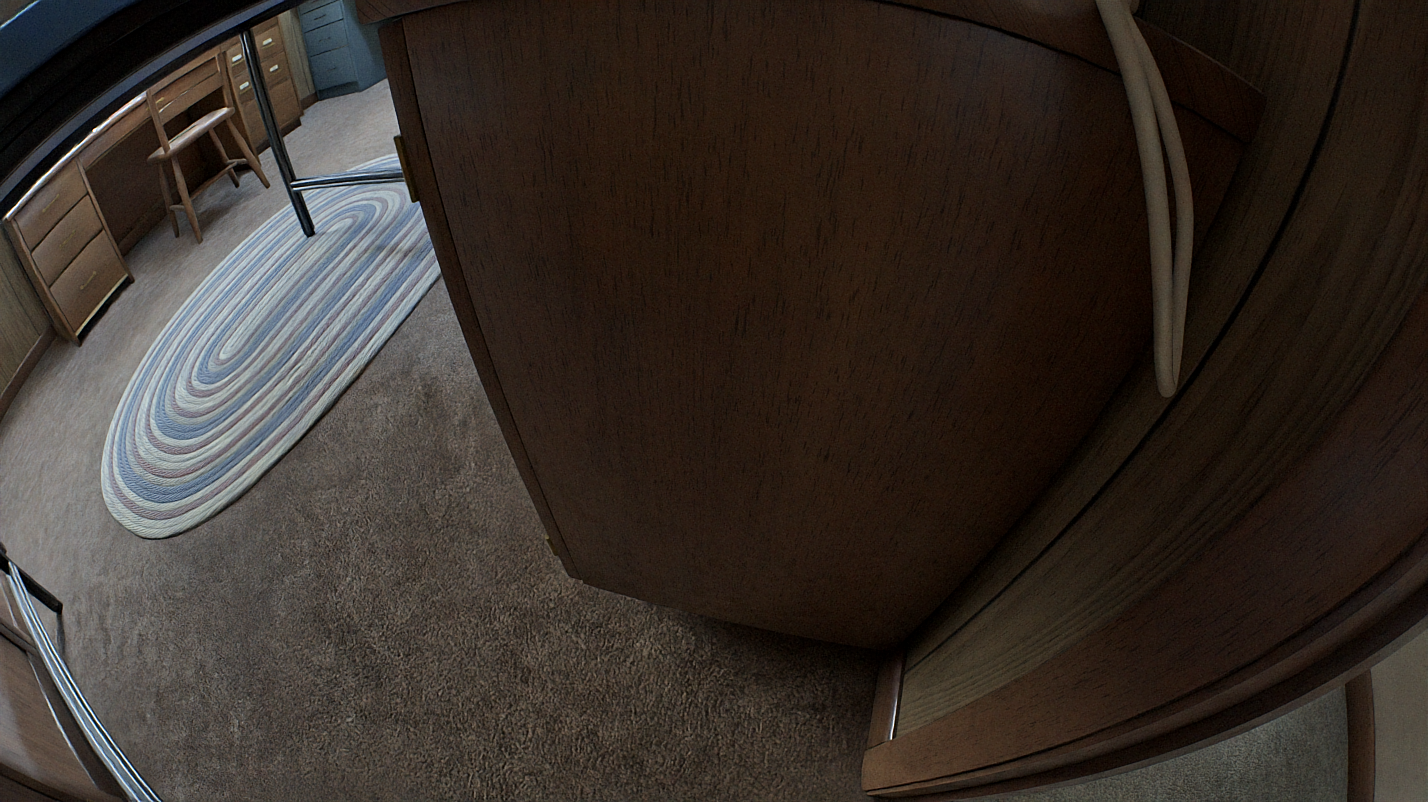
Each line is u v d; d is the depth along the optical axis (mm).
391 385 991
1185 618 161
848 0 161
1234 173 159
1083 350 249
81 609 560
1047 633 304
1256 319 152
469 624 707
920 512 393
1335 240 96
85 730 281
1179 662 158
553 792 569
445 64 209
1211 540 168
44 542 622
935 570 453
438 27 193
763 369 323
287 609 682
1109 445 281
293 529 775
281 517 786
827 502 410
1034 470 328
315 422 923
